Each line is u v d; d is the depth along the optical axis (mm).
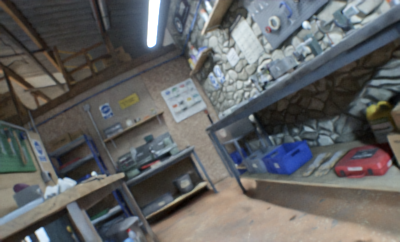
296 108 2229
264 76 2317
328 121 1900
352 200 1289
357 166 1125
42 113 3530
